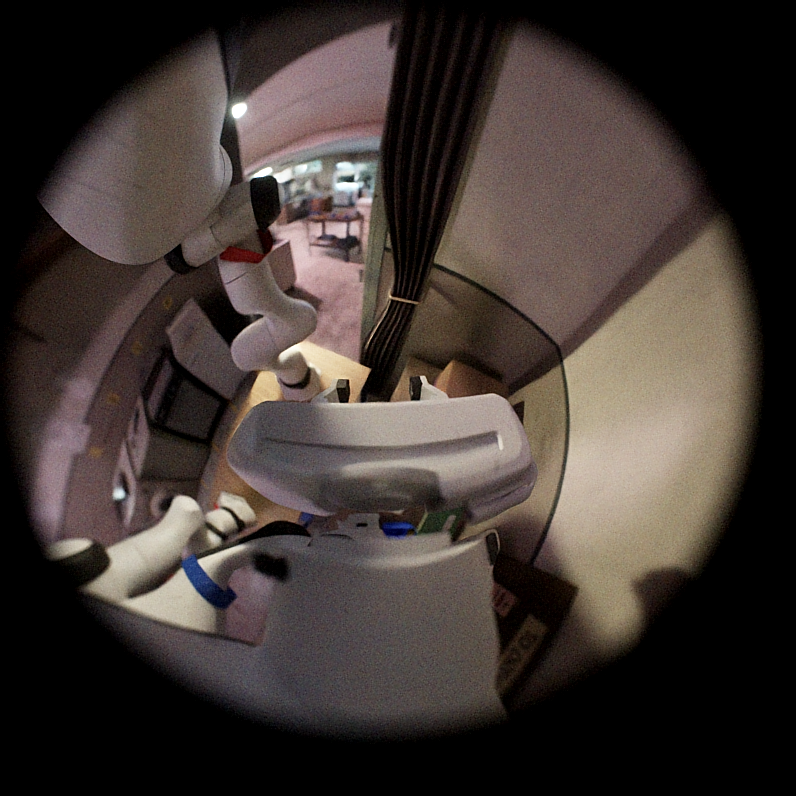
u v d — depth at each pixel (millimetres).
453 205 248
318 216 1809
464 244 331
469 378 509
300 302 383
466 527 372
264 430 92
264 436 88
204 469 837
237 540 79
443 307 538
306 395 636
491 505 53
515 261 284
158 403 375
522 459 62
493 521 287
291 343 394
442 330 622
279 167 2888
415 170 166
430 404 114
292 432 94
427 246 328
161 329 518
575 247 117
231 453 63
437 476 67
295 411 110
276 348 370
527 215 157
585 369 214
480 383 505
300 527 175
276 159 1279
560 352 353
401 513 426
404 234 340
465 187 187
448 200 209
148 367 363
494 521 283
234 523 232
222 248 127
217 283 1027
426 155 131
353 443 89
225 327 1413
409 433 94
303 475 62
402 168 171
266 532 126
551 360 400
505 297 389
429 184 190
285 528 151
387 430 97
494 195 167
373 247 447
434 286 489
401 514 424
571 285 201
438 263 417
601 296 127
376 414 108
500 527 239
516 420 89
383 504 70
